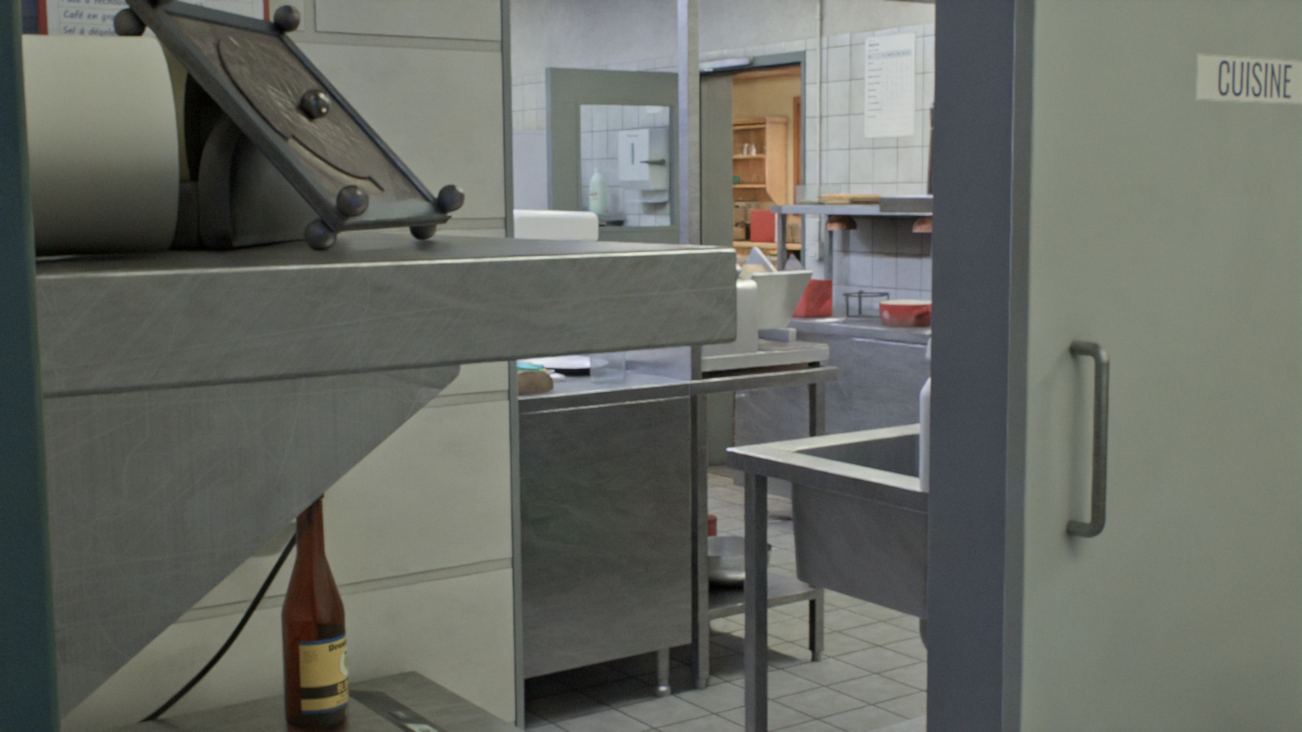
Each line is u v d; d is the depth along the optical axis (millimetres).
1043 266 2228
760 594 3208
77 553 491
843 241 6912
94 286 372
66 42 427
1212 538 2517
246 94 496
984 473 2476
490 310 433
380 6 1678
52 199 416
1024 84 2196
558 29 8749
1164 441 2423
